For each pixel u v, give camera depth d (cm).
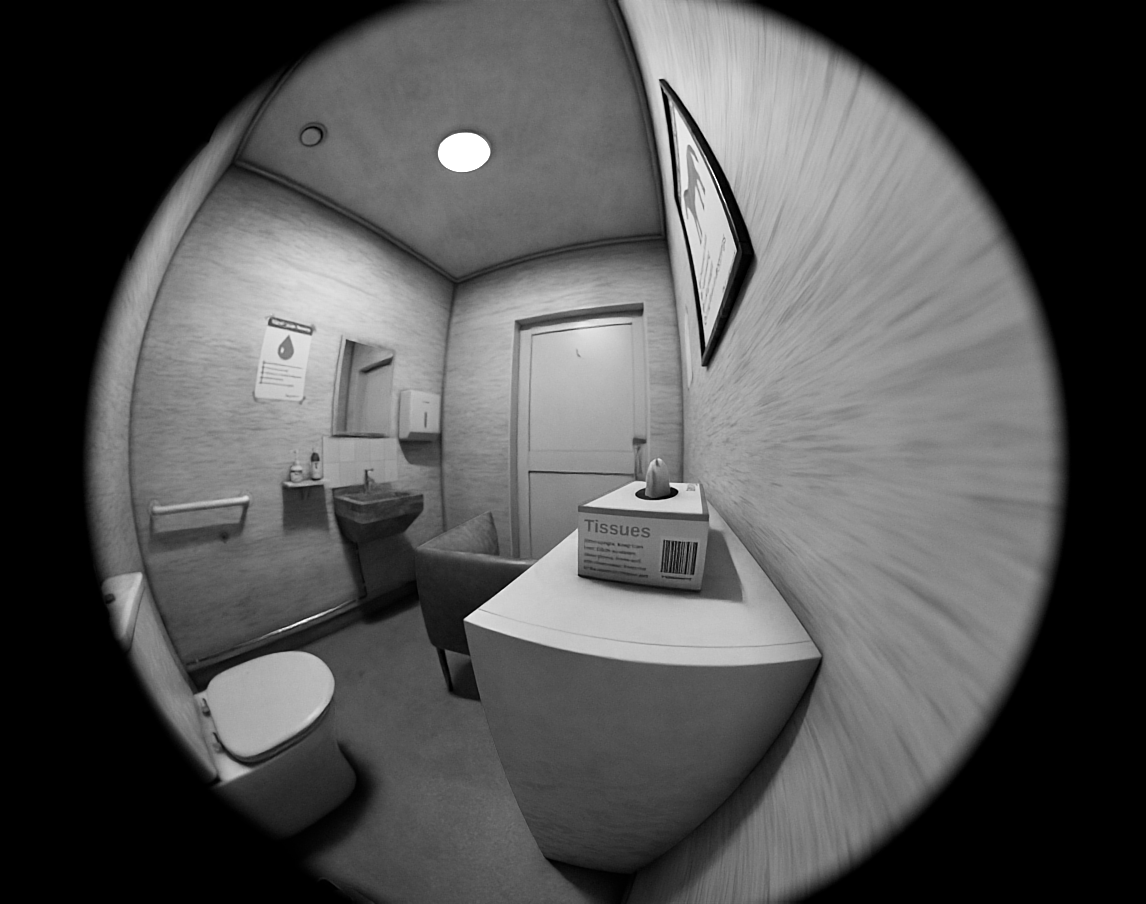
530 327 196.0
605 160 89.3
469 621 17.0
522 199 119.3
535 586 23.3
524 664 15.7
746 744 10.9
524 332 197.6
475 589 83.4
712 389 58.4
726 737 11.5
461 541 106.5
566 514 194.0
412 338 172.2
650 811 13.1
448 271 188.3
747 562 26.0
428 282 175.6
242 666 24.7
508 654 16.1
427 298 178.5
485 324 196.1
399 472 171.4
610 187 110.1
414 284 162.8
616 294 164.9
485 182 100.9
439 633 86.4
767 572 22.5
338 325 113.2
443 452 211.8
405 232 128.2
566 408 191.0
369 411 143.6
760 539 26.0
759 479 27.9
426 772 45.7
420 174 82.6
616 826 14.3
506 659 16.2
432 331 190.4
